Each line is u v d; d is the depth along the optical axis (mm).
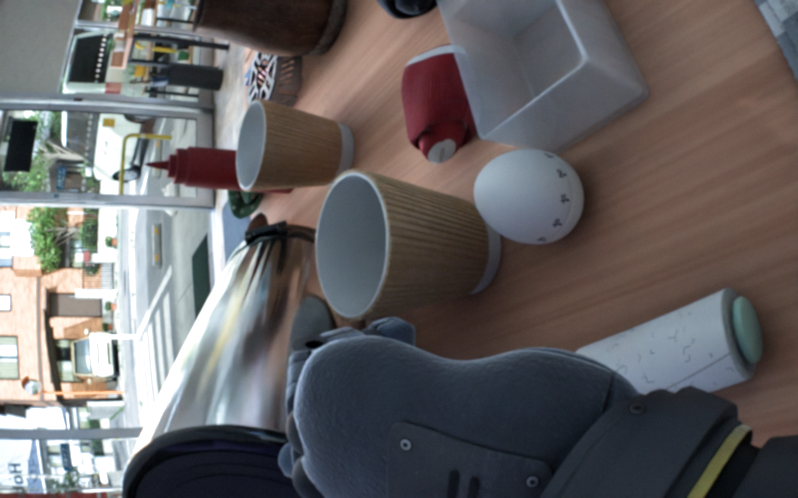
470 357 416
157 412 267
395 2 450
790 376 197
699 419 79
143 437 251
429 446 112
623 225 298
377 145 541
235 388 263
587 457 86
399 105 507
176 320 5626
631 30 283
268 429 237
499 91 390
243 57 3676
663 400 93
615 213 303
